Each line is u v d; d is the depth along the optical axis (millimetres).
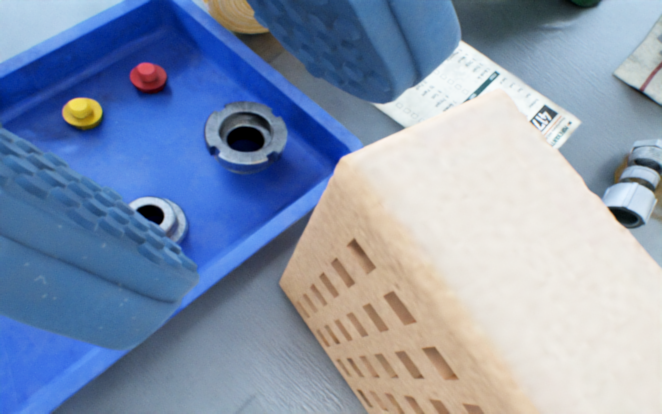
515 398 127
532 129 150
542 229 139
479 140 145
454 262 131
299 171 364
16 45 368
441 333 141
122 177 342
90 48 353
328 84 398
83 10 386
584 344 129
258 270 339
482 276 131
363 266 169
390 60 53
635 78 446
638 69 450
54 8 383
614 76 447
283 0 57
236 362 317
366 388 269
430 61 57
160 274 51
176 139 357
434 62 57
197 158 355
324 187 329
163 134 357
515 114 151
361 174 138
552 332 129
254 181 356
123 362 307
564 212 142
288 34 64
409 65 56
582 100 432
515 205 140
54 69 345
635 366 129
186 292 57
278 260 343
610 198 379
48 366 296
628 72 447
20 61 326
